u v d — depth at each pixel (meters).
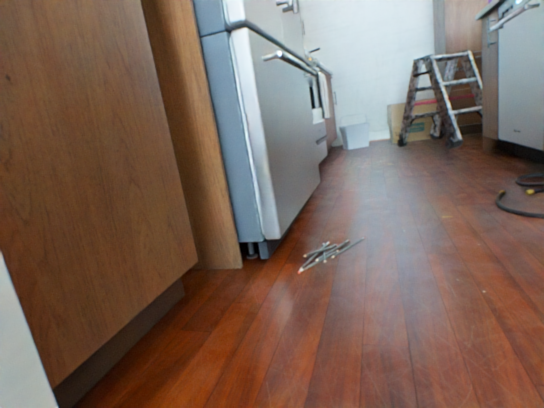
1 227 0.439
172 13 0.898
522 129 1.719
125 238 0.647
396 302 0.743
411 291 0.776
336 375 0.565
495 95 2.060
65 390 0.579
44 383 0.398
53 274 0.502
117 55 0.665
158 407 0.558
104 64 0.630
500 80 1.960
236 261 1.052
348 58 4.021
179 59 0.928
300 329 0.703
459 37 3.131
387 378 0.541
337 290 0.832
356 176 2.190
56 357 0.496
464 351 0.572
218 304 0.858
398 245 1.035
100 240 0.590
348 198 1.679
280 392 0.548
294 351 0.639
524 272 0.779
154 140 0.755
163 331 0.777
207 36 0.921
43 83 0.511
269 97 1.024
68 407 0.582
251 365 0.620
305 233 1.276
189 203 1.045
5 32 0.463
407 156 2.647
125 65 0.684
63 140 0.536
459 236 1.029
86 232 0.563
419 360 0.568
